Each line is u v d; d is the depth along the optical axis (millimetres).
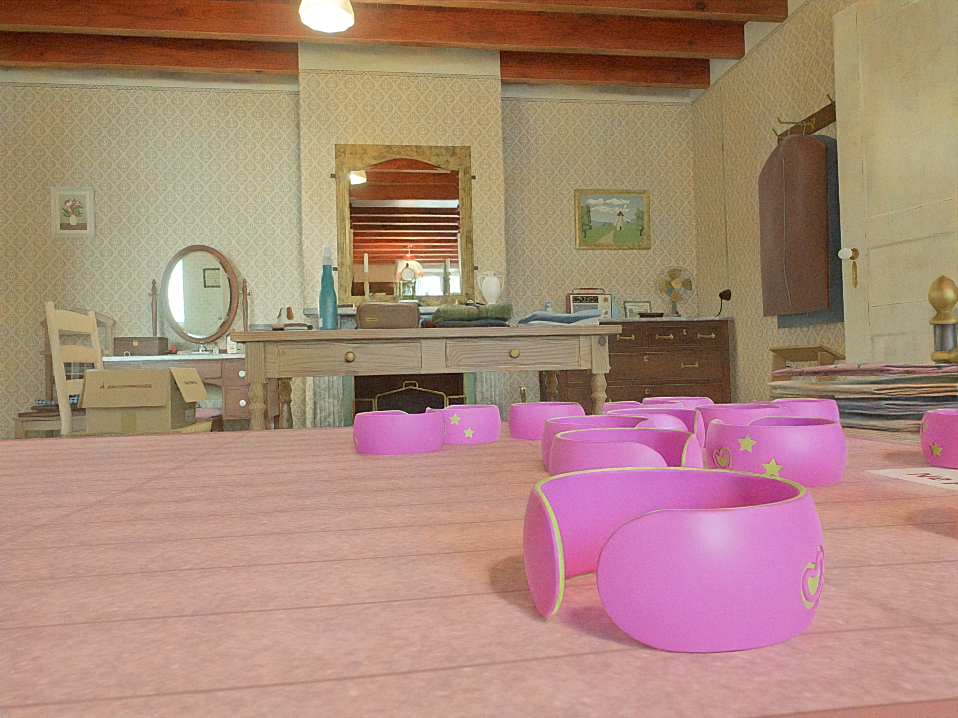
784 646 151
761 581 147
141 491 391
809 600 155
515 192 4505
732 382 4227
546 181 4537
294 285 4289
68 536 280
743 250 4063
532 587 173
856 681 134
